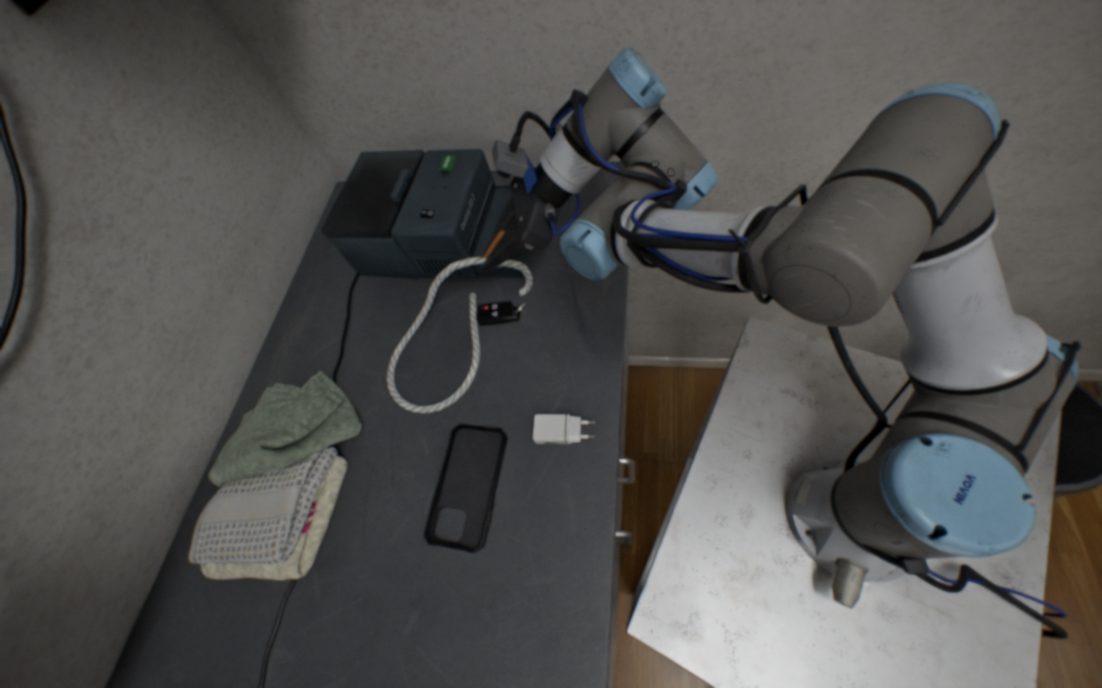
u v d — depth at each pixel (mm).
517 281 704
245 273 719
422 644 494
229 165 686
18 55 454
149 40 572
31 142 465
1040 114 643
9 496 456
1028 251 878
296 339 740
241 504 559
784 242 269
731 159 776
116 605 553
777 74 639
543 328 654
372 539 560
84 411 516
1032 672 416
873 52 598
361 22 648
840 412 555
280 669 511
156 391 592
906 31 572
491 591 505
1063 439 865
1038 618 429
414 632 501
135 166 560
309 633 523
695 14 585
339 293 770
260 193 742
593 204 432
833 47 599
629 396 1519
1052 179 732
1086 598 1060
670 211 371
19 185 442
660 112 438
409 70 704
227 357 691
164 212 595
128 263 555
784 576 489
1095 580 1072
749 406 581
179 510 625
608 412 575
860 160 279
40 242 474
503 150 480
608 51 640
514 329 663
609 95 427
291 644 521
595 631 468
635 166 439
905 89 635
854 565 439
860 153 284
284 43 691
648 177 413
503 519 539
